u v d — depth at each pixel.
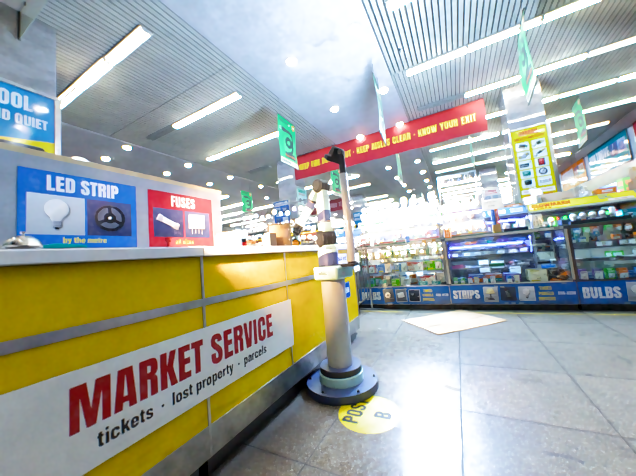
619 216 2.780
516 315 2.926
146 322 0.908
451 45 5.345
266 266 1.507
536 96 6.751
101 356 0.786
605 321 2.463
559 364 1.736
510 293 3.166
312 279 1.952
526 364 1.779
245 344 1.288
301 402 1.577
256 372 1.336
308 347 1.790
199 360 1.061
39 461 0.649
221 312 1.191
